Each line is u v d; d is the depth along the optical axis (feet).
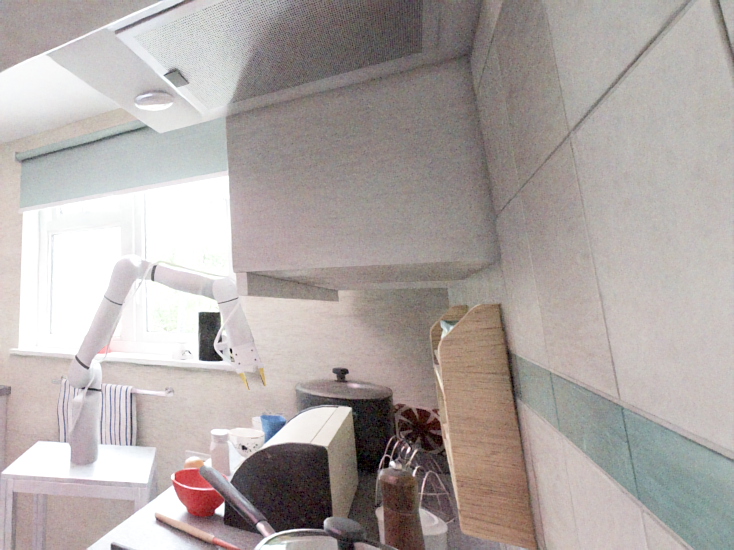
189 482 3.092
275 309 5.302
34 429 7.167
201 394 5.674
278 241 2.115
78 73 1.908
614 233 0.713
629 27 0.598
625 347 0.722
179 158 6.260
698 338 0.530
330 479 2.461
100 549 2.449
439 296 4.427
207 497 2.767
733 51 0.425
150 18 1.525
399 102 1.907
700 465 0.557
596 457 0.911
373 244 1.889
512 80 1.197
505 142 1.358
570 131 0.857
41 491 4.458
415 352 4.475
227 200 6.334
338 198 1.992
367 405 3.567
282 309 5.257
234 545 2.485
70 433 4.905
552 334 1.111
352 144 1.990
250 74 1.882
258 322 5.394
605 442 0.855
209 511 2.811
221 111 2.284
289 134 2.155
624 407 0.768
